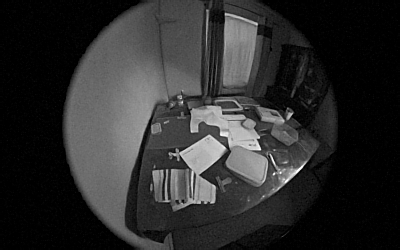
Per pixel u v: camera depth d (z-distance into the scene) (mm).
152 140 535
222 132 565
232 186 332
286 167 359
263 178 322
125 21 213
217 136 568
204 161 433
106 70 226
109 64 234
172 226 202
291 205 557
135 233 191
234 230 522
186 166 413
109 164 240
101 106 229
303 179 757
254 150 475
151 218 214
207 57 1156
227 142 530
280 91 1492
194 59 1273
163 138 551
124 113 390
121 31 226
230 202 278
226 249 367
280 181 307
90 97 171
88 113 167
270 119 662
